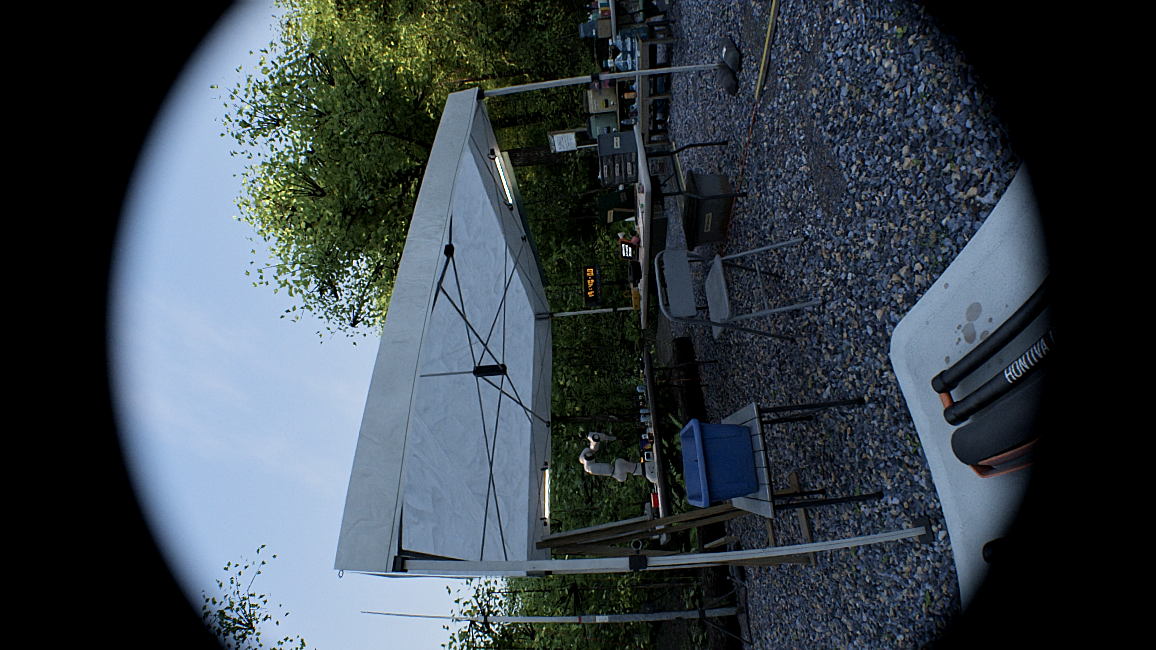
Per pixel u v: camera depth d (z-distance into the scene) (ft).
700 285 15.608
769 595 9.690
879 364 4.983
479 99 9.726
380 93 27.372
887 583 4.803
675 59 15.733
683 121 15.684
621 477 12.715
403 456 5.175
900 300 4.484
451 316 12.736
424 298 6.426
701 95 12.524
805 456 7.455
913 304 4.240
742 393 11.354
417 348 5.984
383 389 5.719
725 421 7.037
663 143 19.333
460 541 8.928
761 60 7.508
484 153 11.295
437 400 12.503
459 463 12.432
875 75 4.322
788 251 7.545
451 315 12.717
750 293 9.905
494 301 14.673
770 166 7.924
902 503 4.578
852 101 4.910
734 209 10.558
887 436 4.852
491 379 14.572
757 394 10.063
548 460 14.985
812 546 4.180
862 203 5.023
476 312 13.886
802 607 7.611
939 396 1.048
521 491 14.149
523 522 13.784
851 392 5.706
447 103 9.494
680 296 6.608
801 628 7.634
